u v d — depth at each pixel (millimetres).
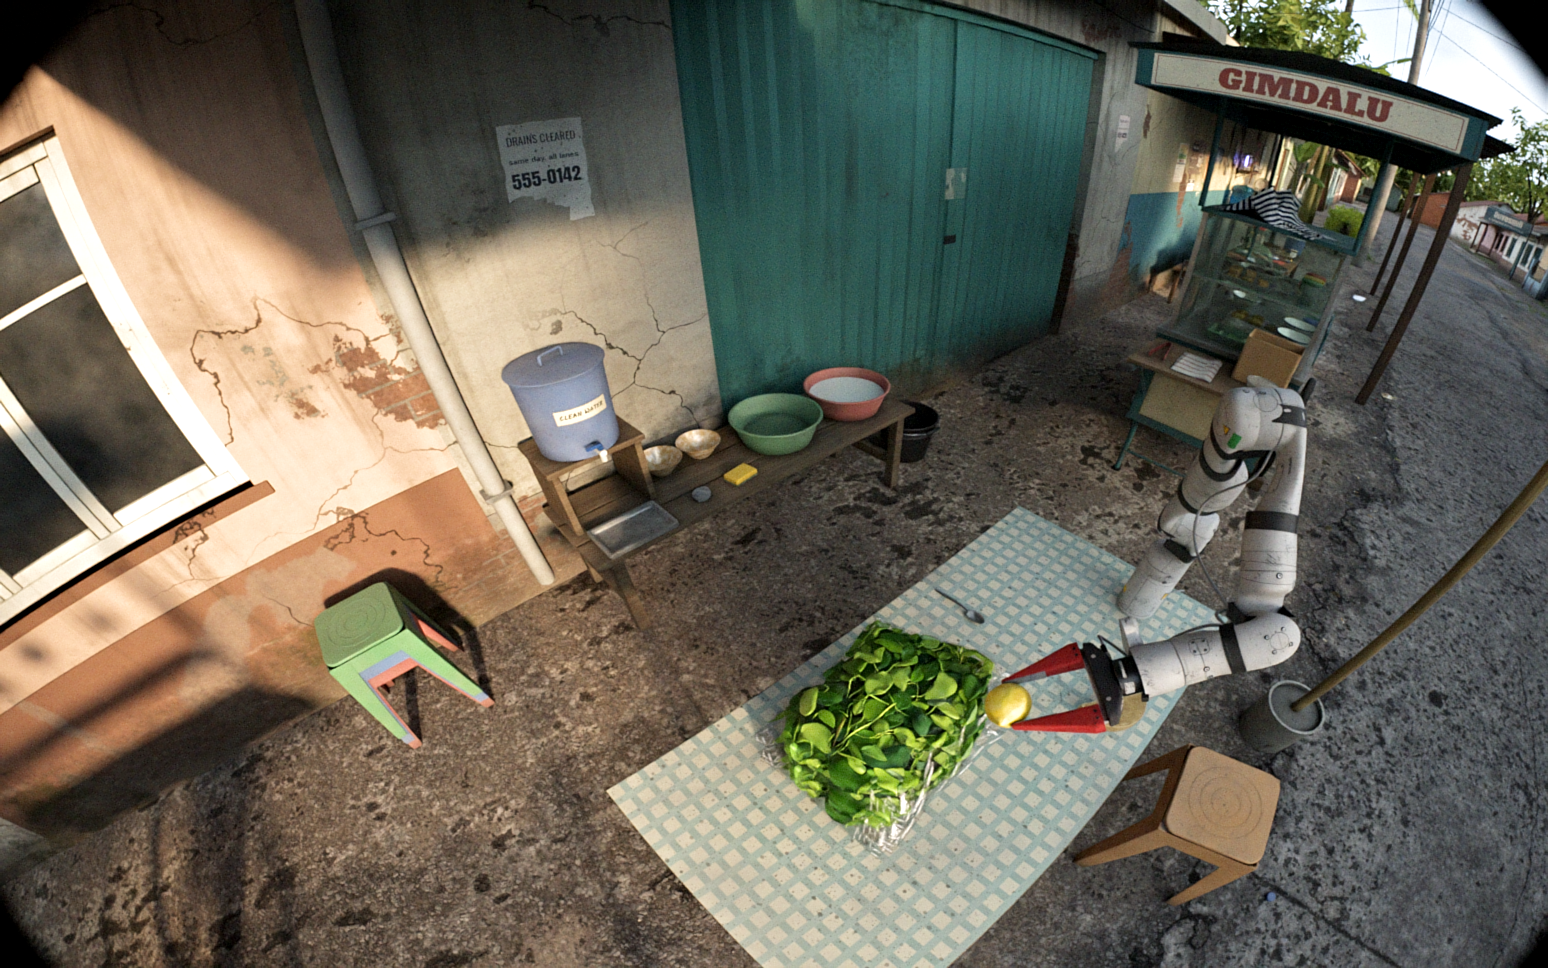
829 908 717
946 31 1808
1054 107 2530
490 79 1051
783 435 1965
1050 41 2170
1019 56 2138
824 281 2300
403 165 1063
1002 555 1292
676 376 2022
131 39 457
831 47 1602
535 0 967
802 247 2113
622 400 1930
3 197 464
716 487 1946
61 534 904
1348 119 964
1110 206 3442
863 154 2015
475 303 1406
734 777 904
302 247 1019
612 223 1522
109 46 432
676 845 806
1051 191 2982
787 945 672
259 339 1063
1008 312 3430
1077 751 893
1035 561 1270
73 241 649
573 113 1239
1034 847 765
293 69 750
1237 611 588
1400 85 785
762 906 723
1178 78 1265
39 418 763
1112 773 850
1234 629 560
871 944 666
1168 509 913
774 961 652
